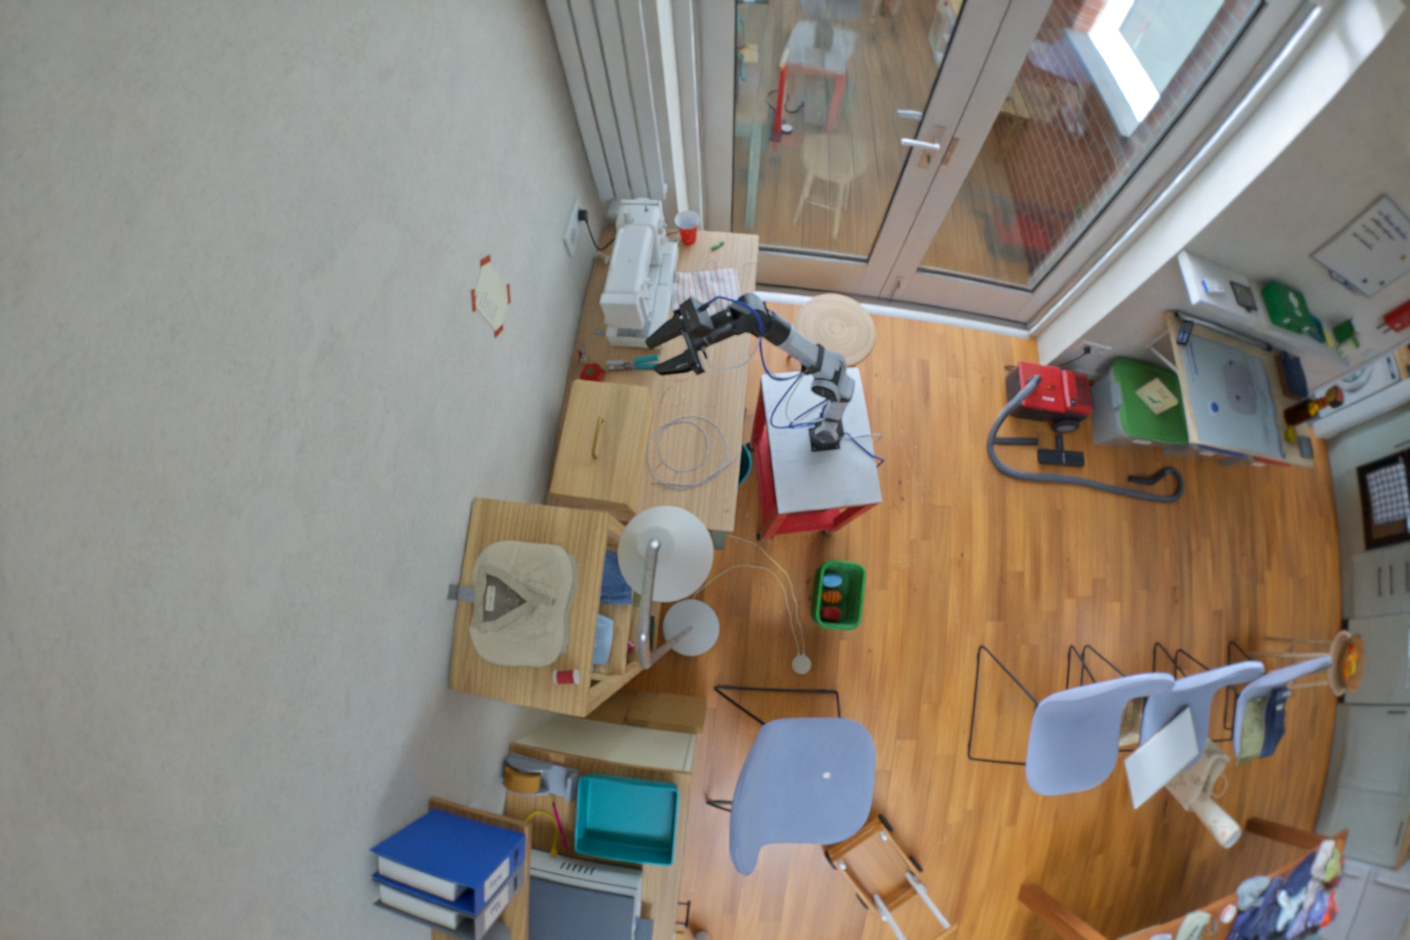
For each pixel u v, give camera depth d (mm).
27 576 177
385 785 710
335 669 615
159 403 325
